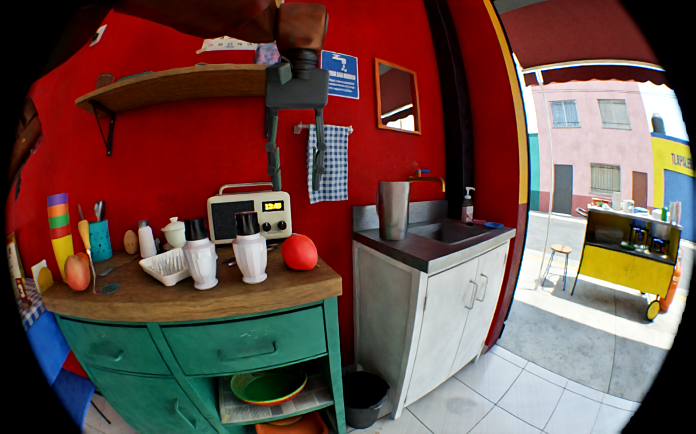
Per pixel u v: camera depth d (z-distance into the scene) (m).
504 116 0.828
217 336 0.319
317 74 0.264
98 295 0.187
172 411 0.249
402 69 0.883
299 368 0.555
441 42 0.927
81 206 0.336
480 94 0.920
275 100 0.270
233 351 0.335
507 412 0.521
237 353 0.339
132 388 0.197
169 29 0.391
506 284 0.907
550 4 0.519
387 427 0.628
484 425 0.505
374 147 0.882
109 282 0.246
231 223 0.562
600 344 0.539
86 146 0.316
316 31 0.230
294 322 0.392
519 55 1.260
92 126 0.316
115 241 0.442
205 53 0.506
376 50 0.820
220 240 0.556
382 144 0.898
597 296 1.032
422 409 0.705
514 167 0.836
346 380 0.740
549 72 1.117
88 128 0.305
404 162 0.966
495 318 0.950
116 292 0.224
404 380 0.610
